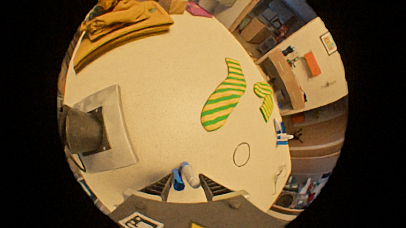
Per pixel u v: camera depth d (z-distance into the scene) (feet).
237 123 0.721
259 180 0.671
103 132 0.295
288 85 2.807
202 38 0.851
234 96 0.691
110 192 0.204
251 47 7.096
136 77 0.503
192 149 0.533
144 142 0.436
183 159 0.495
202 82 0.690
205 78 0.711
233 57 0.958
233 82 0.789
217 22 1.149
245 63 1.032
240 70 0.891
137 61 0.527
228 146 0.634
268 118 0.893
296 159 3.944
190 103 0.609
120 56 0.474
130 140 0.393
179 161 0.482
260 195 0.627
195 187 0.269
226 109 0.677
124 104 0.437
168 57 0.633
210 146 0.583
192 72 0.679
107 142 0.293
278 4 4.286
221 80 0.773
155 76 0.558
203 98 0.657
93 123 0.231
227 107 0.684
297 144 4.637
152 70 0.559
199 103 0.634
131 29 0.423
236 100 0.689
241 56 1.047
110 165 0.267
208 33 0.927
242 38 6.951
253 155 0.711
